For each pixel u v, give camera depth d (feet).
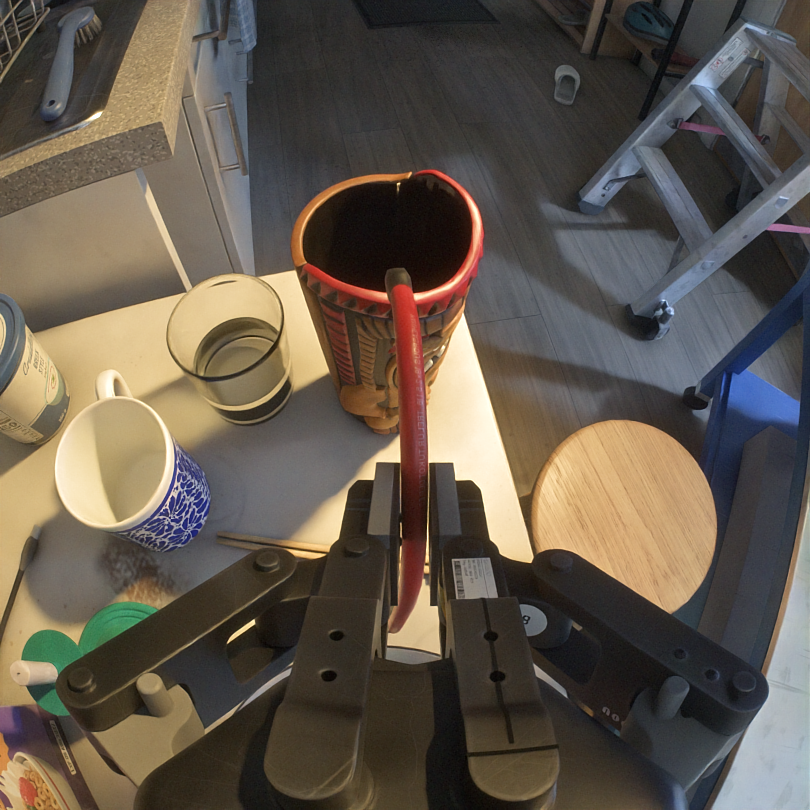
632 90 5.989
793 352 4.474
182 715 0.261
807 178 2.683
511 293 4.473
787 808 1.339
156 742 0.239
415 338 0.500
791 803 1.346
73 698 0.231
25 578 1.145
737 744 1.508
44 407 1.196
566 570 0.350
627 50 6.240
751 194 4.721
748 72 4.368
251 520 1.257
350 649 0.271
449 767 0.220
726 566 2.805
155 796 0.189
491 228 4.744
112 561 1.190
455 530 0.405
